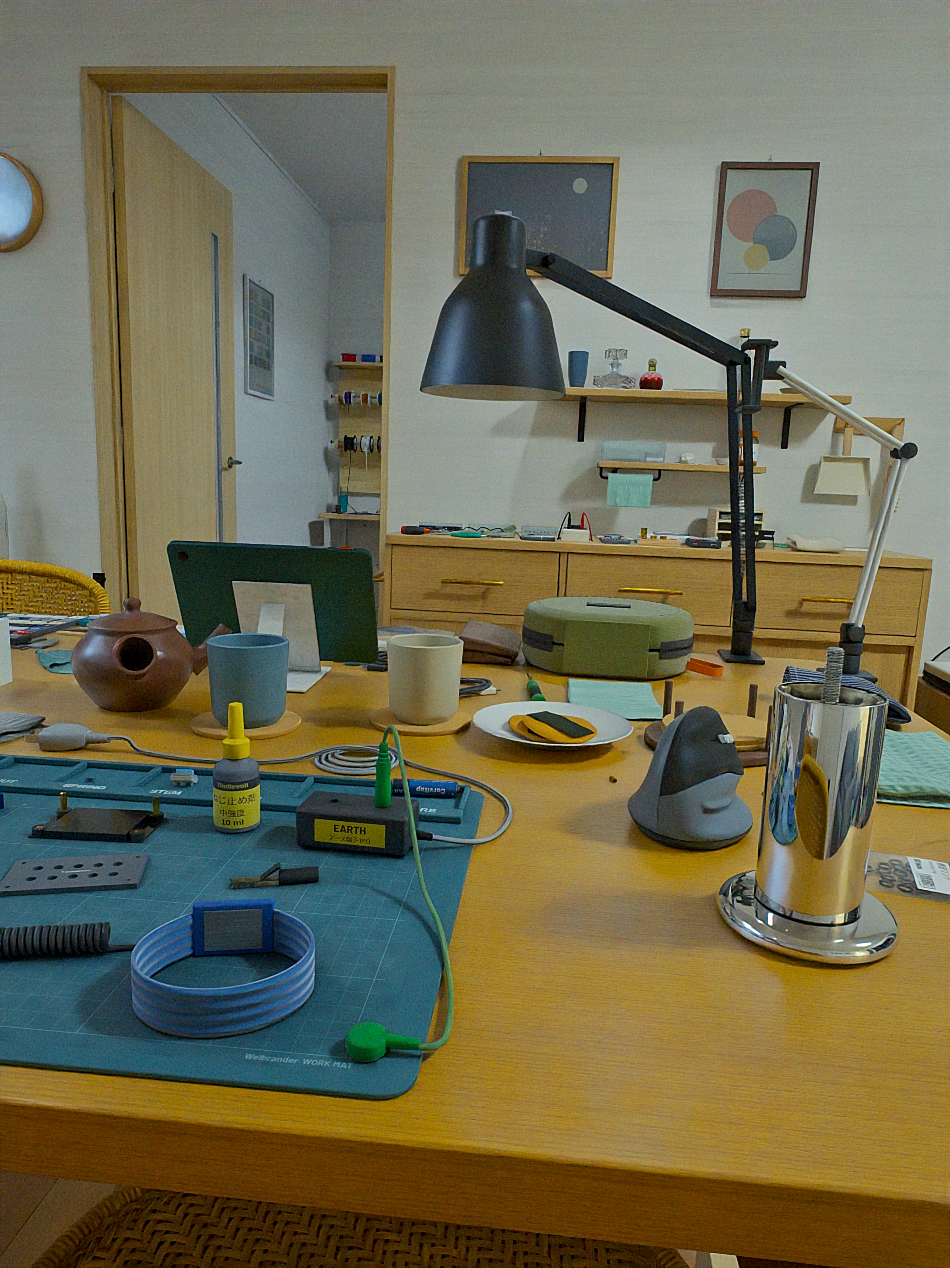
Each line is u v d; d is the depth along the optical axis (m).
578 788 0.601
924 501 2.369
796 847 0.396
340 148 3.881
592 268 2.335
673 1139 0.278
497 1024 0.334
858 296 2.293
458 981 0.361
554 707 0.767
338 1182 0.277
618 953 0.388
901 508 2.378
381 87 2.368
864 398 2.337
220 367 3.282
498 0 2.249
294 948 0.365
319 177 4.264
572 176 2.297
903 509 2.378
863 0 2.171
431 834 0.481
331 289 5.053
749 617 1.092
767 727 0.673
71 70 2.380
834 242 2.275
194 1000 0.310
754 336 2.335
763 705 0.863
